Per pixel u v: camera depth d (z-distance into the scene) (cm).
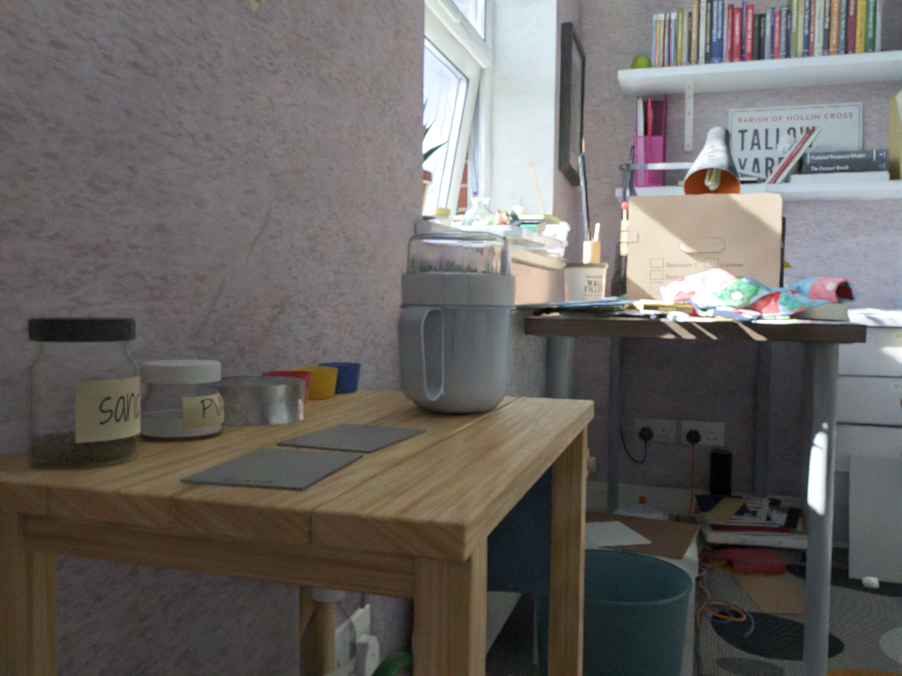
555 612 77.9
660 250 178.5
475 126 248.5
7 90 51.1
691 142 281.0
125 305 62.2
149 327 65.0
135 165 62.9
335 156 97.5
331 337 97.8
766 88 274.0
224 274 75.2
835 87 268.4
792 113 272.1
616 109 289.5
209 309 73.0
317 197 93.1
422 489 42.0
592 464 85.5
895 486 220.6
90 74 58.0
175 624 69.4
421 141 127.6
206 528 39.4
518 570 91.2
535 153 245.4
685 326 146.6
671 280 178.1
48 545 46.1
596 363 295.6
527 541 87.4
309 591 85.6
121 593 62.6
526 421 66.4
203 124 71.3
